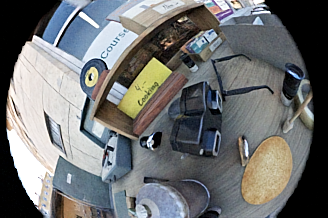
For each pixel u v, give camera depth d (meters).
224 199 0.060
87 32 1.167
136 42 0.186
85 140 0.942
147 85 0.389
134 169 0.304
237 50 0.138
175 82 0.300
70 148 0.933
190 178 0.142
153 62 0.345
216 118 0.127
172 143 0.112
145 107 0.401
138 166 0.295
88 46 2.119
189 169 0.157
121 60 0.206
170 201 0.062
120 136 0.406
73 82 0.526
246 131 0.098
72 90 0.562
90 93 0.303
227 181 0.082
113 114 0.387
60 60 0.335
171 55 1.221
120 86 0.922
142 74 0.365
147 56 3.717
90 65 0.248
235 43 0.118
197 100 0.110
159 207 0.059
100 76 0.257
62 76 0.404
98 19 0.944
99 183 1.487
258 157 0.054
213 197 0.080
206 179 0.117
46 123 0.486
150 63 0.346
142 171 0.264
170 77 0.353
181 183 0.103
